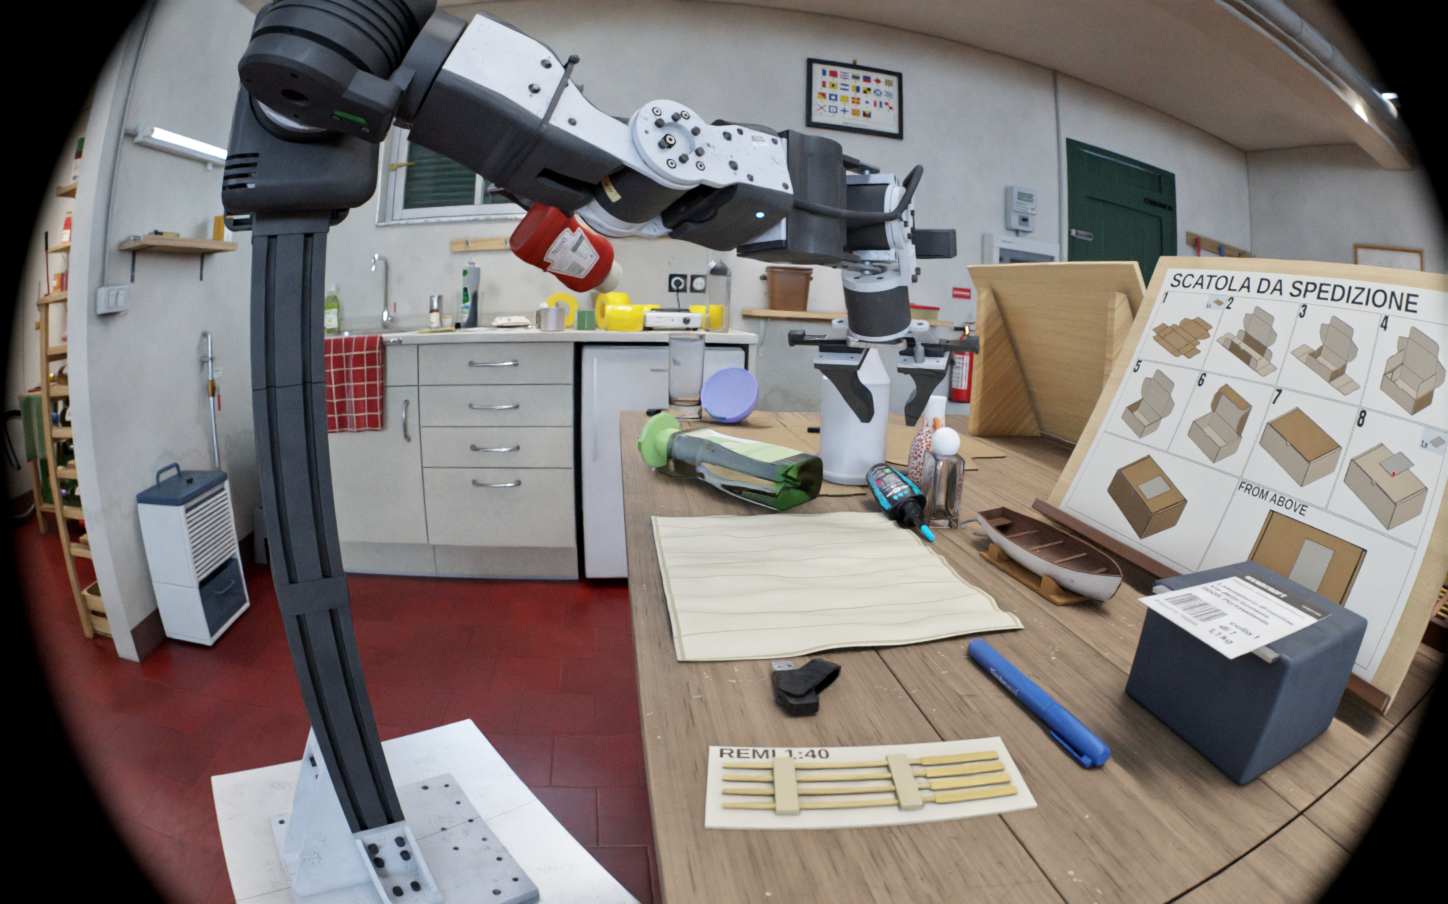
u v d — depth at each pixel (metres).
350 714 0.463
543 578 2.460
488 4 2.406
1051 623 0.447
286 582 0.418
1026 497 0.784
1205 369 0.526
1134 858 0.207
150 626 1.435
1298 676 0.220
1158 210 3.187
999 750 0.302
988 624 0.443
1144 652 0.330
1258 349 0.466
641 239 2.765
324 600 0.441
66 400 2.191
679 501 0.731
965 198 2.974
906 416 0.626
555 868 0.566
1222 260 0.545
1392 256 2.138
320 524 0.443
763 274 2.787
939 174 2.929
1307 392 0.396
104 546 1.250
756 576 0.525
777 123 2.760
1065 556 0.544
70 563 1.269
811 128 2.789
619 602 2.313
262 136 0.319
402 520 2.258
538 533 2.361
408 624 1.981
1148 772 0.265
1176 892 0.179
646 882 1.059
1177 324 0.585
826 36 2.708
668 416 0.851
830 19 2.692
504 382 2.238
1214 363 0.517
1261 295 0.479
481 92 0.300
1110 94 2.998
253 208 0.333
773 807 0.265
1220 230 3.300
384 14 0.259
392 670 1.692
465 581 2.370
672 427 0.861
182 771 0.989
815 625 0.442
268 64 0.230
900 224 0.511
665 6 2.558
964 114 2.890
